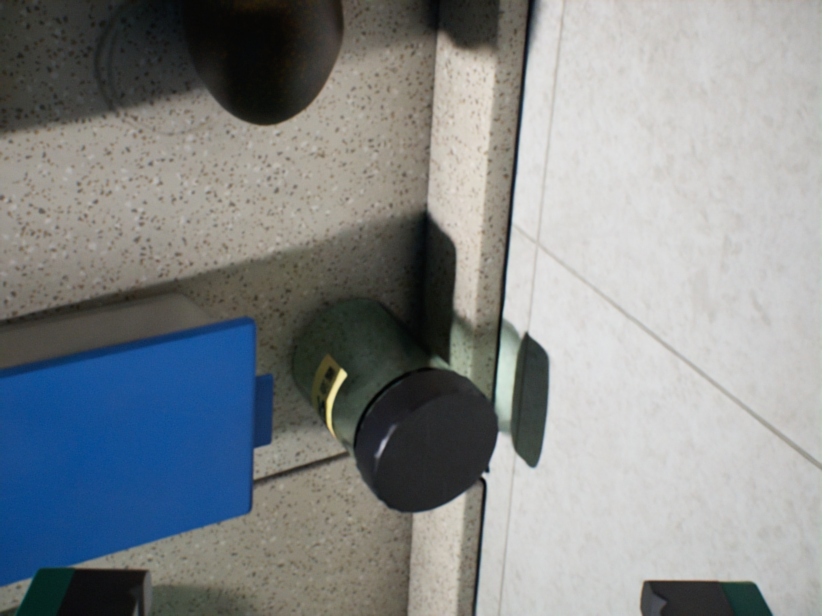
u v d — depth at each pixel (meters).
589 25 0.541
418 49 0.615
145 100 0.561
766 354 0.492
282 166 0.609
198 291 0.620
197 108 0.575
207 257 0.614
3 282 0.570
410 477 0.606
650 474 0.574
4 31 0.520
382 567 0.774
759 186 0.476
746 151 0.478
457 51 0.601
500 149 0.601
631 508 0.593
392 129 0.629
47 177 0.557
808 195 0.456
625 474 0.591
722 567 0.545
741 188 0.484
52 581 0.178
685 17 0.490
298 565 0.740
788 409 0.489
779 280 0.478
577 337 0.600
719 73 0.481
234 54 0.500
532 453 0.659
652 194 0.530
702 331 0.522
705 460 0.539
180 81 0.565
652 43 0.510
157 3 0.544
